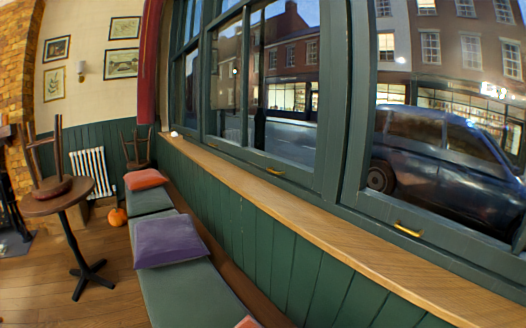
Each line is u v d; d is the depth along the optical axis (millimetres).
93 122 1956
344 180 521
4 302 466
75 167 1935
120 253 1485
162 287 677
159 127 2094
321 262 496
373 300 369
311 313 548
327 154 533
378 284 358
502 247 210
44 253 1172
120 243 1610
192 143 1426
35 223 1412
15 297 588
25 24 744
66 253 1287
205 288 706
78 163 1911
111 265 1325
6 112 944
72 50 1495
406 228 368
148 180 1504
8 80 851
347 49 417
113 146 2199
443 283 268
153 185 1532
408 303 299
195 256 805
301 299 577
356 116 460
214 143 1146
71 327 683
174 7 1627
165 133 1918
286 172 702
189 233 883
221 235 1016
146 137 2435
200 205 1211
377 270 336
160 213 1225
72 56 1525
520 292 138
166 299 626
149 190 1525
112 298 1030
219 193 933
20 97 1037
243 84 838
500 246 215
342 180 527
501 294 179
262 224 682
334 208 541
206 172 1026
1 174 1066
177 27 1730
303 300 570
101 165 2154
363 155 465
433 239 340
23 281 769
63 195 845
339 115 481
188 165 1288
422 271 312
